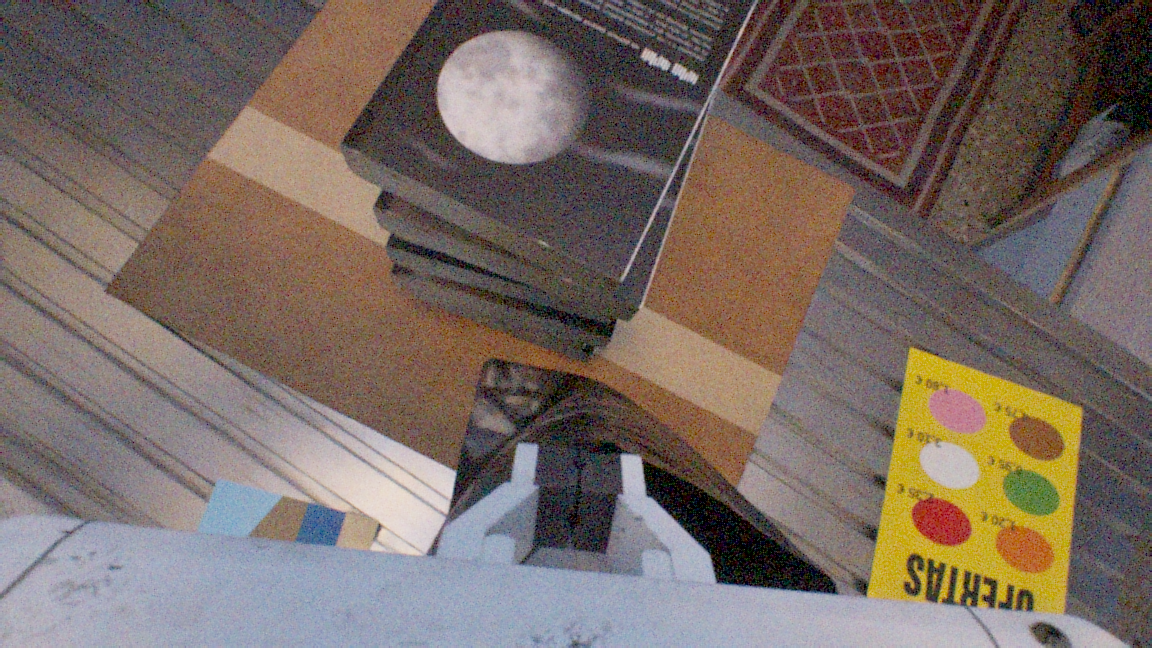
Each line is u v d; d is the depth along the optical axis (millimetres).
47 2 458
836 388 462
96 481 385
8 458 381
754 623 98
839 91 1538
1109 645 104
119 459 389
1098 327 620
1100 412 487
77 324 417
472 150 260
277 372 410
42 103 451
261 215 435
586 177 264
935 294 493
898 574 433
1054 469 468
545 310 360
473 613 93
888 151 1511
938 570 437
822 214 493
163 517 384
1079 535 458
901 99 1556
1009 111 1599
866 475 461
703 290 464
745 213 484
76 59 450
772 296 470
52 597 85
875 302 484
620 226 260
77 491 381
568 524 140
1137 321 628
